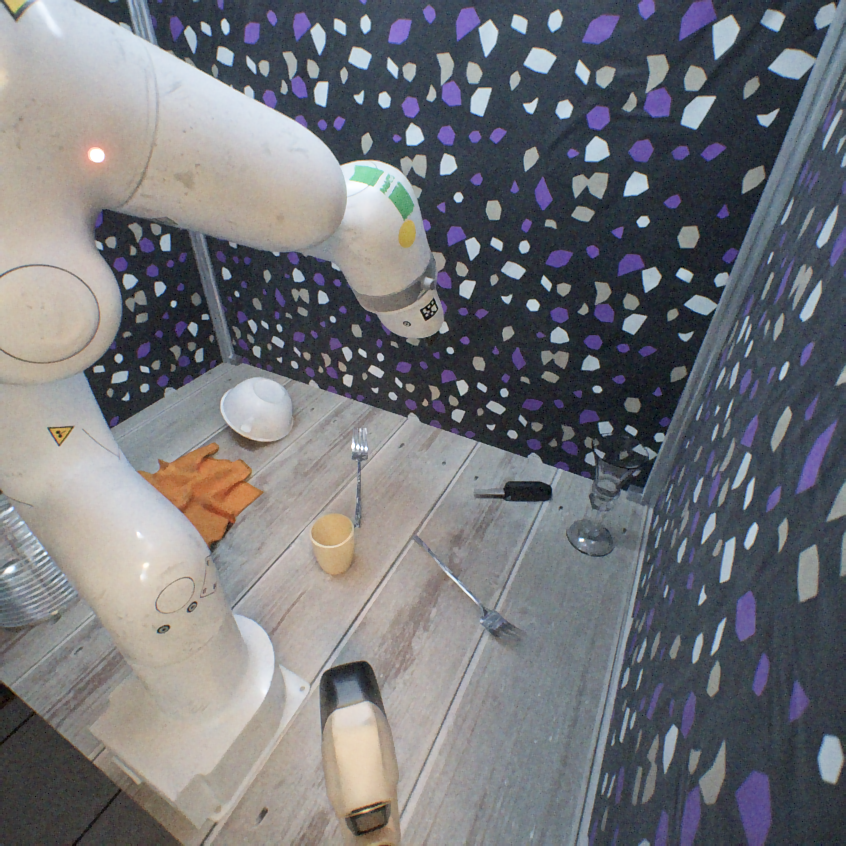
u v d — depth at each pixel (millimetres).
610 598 594
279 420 804
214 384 970
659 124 488
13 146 183
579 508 711
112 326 236
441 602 589
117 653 538
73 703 496
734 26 427
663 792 255
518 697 502
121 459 395
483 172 594
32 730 1144
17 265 196
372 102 615
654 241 545
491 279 663
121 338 824
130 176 219
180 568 323
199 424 866
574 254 593
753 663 197
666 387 625
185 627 344
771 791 153
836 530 166
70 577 324
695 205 509
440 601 590
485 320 701
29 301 200
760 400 319
